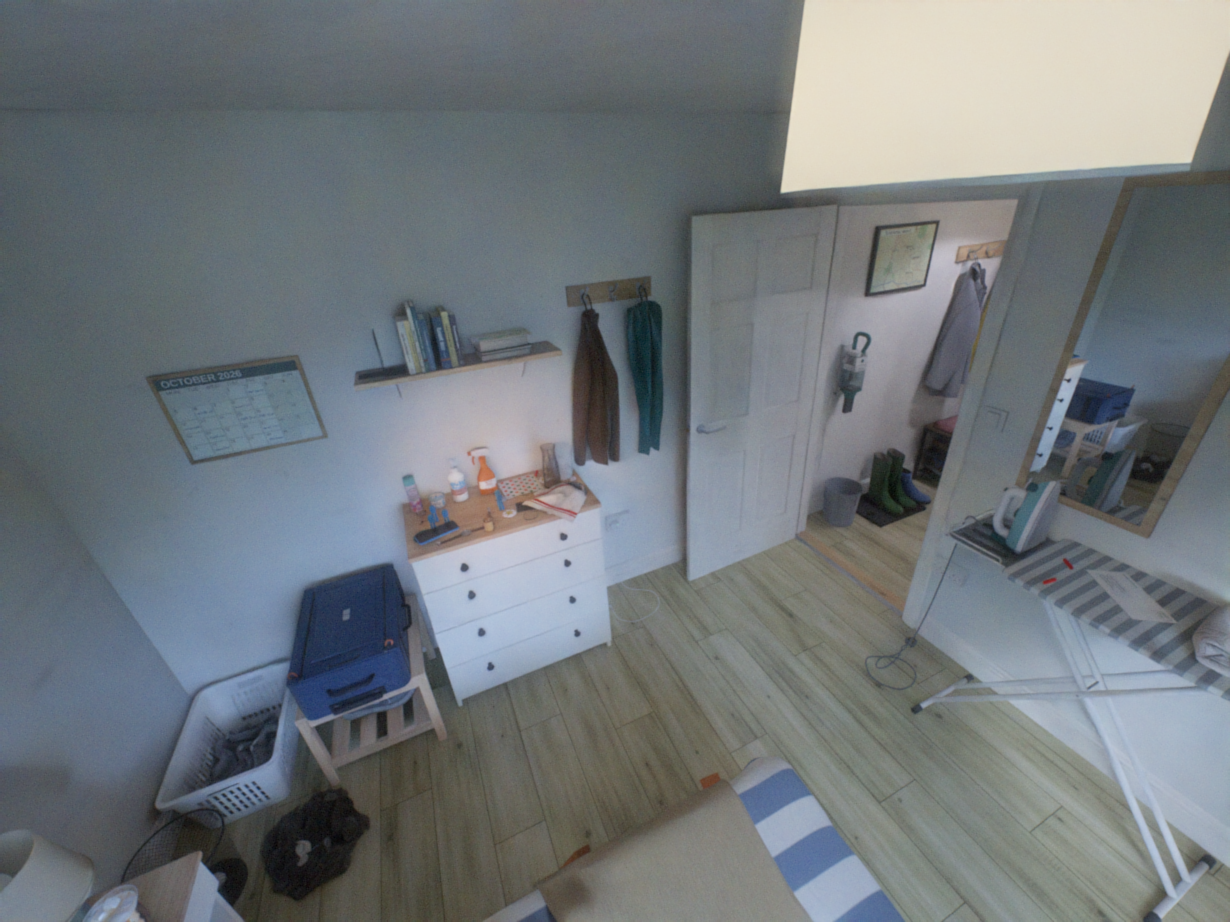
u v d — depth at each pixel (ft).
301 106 5.004
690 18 3.334
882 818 5.833
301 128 5.231
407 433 6.962
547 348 6.836
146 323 5.337
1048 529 5.525
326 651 5.918
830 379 10.066
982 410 6.469
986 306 11.009
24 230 4.705
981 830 5.664
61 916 3.460
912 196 6.604
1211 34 1.097
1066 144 1.152
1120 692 4.895
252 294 5.617
